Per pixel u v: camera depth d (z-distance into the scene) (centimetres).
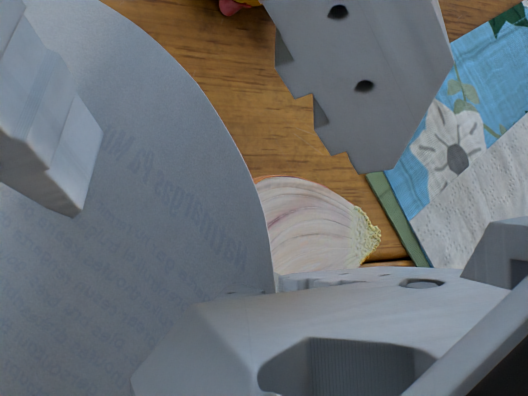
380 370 5.4
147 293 15.8
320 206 21.5
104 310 15.9
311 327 5.9
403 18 7.0
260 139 23.8
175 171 15.6
